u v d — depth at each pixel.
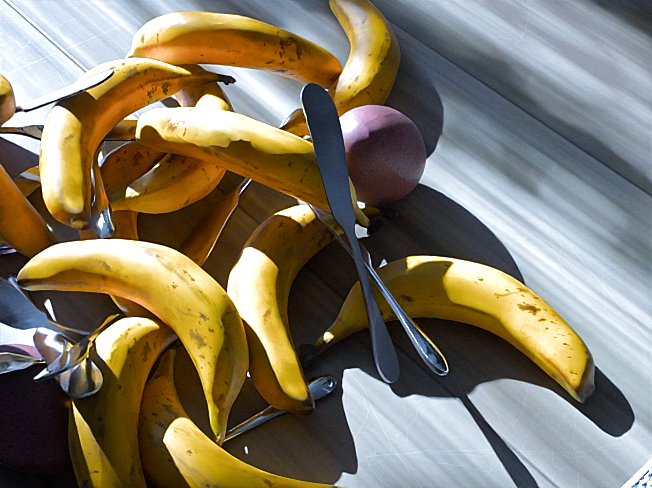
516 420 0.580
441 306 0.602
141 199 0.638
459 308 0.599
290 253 0.621
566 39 0.774
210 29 0.690
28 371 0.546
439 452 0.570
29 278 0.601
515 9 0.797
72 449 0.525
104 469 0.516
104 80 0.624
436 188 0.688
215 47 0.693
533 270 0.644
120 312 0.636
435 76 0.755
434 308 0.604
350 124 0.625
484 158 0.703
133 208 0.641
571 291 0.633
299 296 0.638
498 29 0.783
